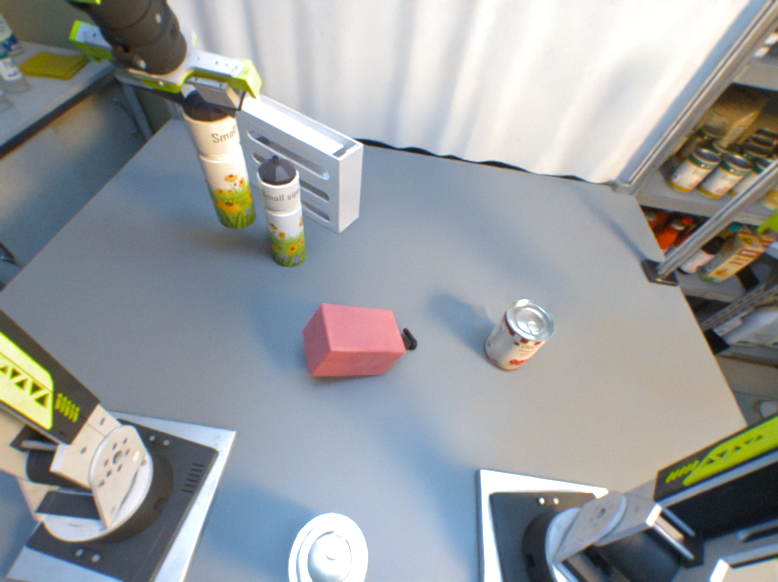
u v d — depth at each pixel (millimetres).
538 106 853
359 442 507
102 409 312
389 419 531
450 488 484
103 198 738
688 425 577
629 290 744
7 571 388
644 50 736
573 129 869
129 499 357
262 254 695
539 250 787
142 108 1592
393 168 912
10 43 1291
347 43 788
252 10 764
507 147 949
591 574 344
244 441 491
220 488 455
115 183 769
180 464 439
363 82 860
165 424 478
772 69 799
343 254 717
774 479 267
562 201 906
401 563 430
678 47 720
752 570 465
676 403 598
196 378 536
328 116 922
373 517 455
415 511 464
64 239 665
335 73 837
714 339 1462
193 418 502
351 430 515
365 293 665
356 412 532
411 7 727
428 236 776
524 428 545
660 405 593
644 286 755
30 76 1244
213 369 547
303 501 457
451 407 552
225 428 499
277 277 665
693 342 680
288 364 565
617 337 667
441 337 626
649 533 318
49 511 328
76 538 334
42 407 247
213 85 366
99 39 359
